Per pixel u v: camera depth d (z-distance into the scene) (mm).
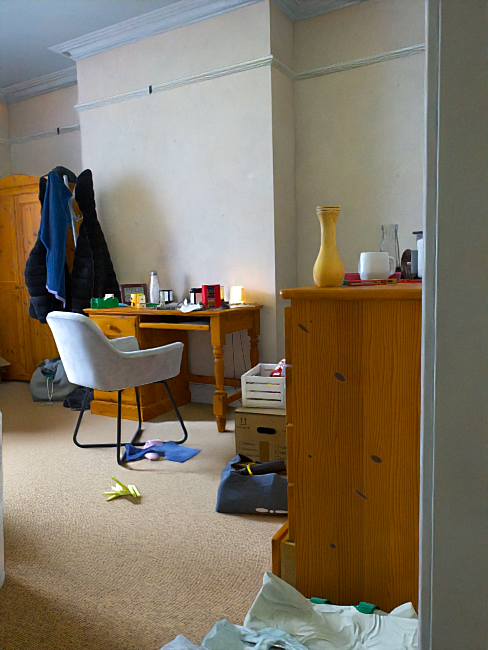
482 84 422
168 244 3850
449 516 475
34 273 3897
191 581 1652
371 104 3358
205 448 2864
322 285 1370
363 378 1239
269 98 3315
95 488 2379
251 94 3375
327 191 3571
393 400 1210
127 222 4025
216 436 3062
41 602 1568
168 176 3781
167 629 1435
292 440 1354
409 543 1231
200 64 3541
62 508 2188
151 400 3473
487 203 430
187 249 3769
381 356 1212
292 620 1191
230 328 3190
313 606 1227
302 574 1380
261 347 3551
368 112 3373
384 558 1265
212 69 3499
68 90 4676
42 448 2941
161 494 2296
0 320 4710
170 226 3822
